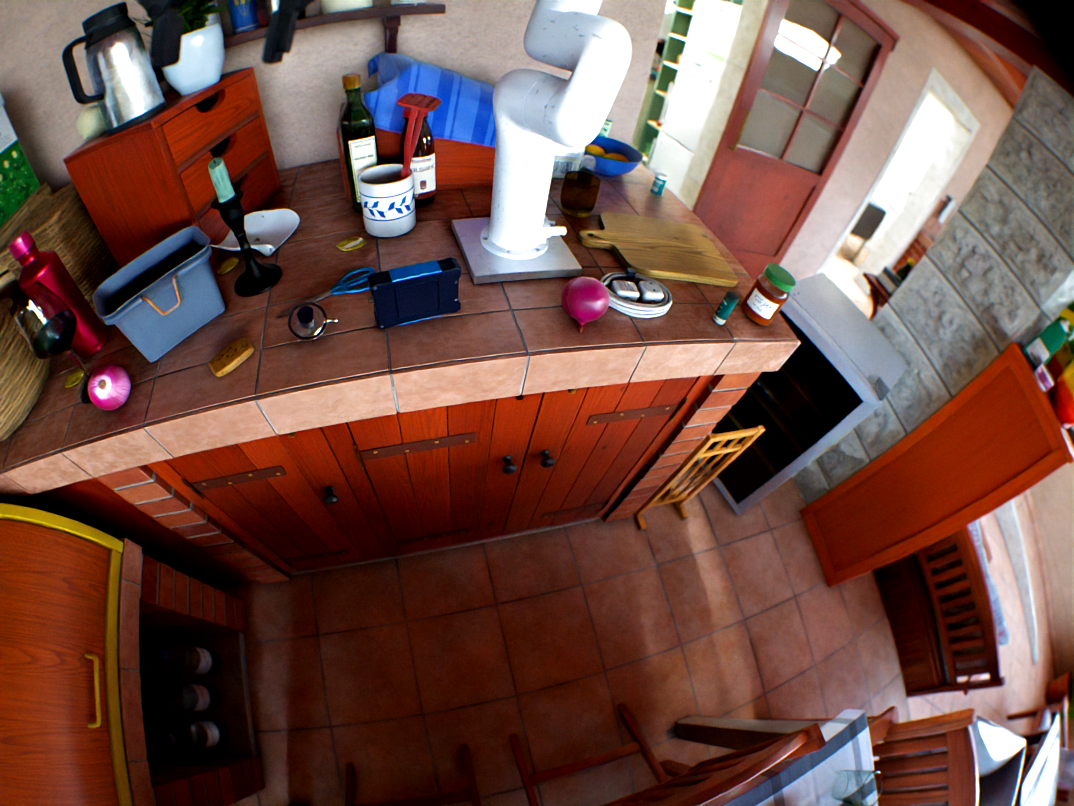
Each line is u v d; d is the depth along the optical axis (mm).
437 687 1295
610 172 871
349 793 1047
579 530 1562
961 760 406
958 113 794
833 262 2858
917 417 991
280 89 688
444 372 586
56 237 470
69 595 558
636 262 693
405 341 593
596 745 1219
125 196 501
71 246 521
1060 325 322
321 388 555
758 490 1440
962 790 365
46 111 412
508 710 1270
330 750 1175
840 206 1839
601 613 1425
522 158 512
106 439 505
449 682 1304
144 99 368
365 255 690
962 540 1006
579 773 1175
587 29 309
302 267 675
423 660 1332
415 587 1442
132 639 697
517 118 455
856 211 1852
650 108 2630
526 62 750
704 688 1301
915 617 1290
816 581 1486
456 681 1307
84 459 524
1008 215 374
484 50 710
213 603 1150
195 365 568
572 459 1044
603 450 1034
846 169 1557
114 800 464
